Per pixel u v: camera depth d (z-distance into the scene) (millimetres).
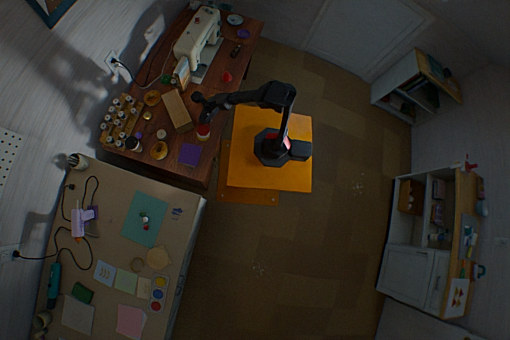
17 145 391
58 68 484
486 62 1326
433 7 1154
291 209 1780
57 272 556
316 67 2184
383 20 1487
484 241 1126
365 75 2237
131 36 807
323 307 1650
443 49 1461
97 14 544
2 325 373
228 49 1136
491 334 808
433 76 1521
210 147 995
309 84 2104
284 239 1713
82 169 677
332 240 1802
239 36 1156
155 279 676
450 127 1745
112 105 883
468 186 1224
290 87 602
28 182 480
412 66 1600
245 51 1158
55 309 541
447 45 1401
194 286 1476
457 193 1190
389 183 2081
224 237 1614
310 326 1586
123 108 884
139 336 604
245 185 953
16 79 352
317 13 1647
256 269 1611
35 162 497
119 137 874
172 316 1068
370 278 1806
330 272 1735
